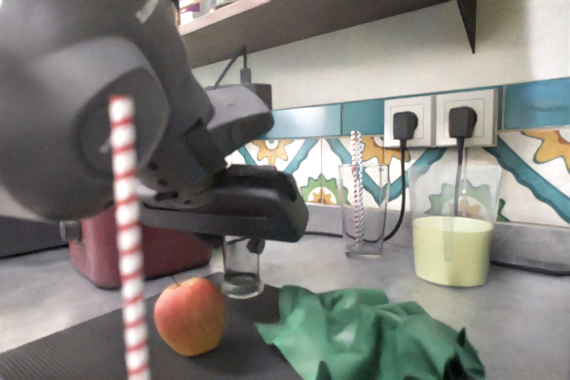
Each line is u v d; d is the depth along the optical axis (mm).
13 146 162
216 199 338
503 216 553
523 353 308
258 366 294
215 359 305
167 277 515
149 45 230
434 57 598
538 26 504
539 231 513
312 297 348
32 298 447
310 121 774
